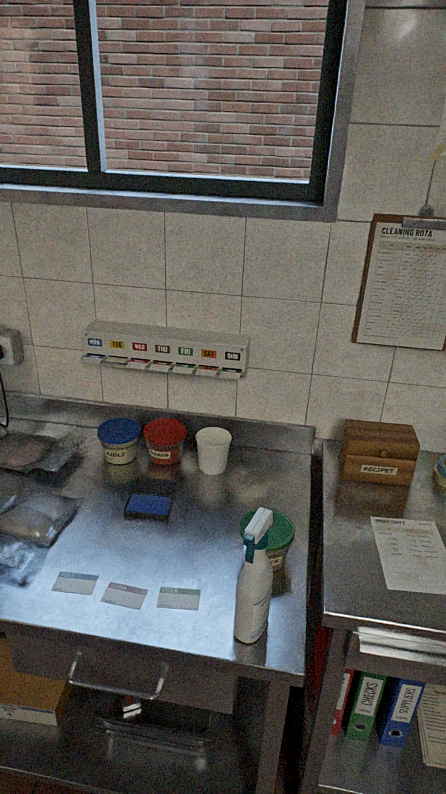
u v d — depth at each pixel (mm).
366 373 1383
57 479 1377
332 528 1175
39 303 1454
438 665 955
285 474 1426
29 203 1324
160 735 1342
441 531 1178
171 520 1253
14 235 1373
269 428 1492
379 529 1176
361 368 1379
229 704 1021
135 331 1380
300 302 1324
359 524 1190
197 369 1349
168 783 1333
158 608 1032
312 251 1260
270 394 1463
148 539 1196
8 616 1006
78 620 1003
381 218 1184
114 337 1367
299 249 1263
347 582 1041
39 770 1350
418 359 1341
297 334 1366
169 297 1379
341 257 1254
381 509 1237
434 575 1063
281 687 996
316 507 1622
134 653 976
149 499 1297
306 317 1340
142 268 1354
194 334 1375
